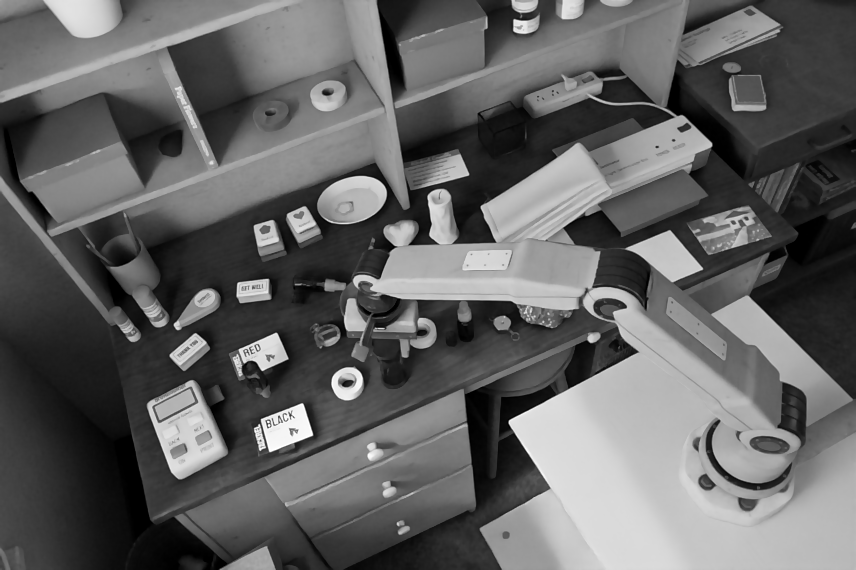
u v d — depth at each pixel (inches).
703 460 44.29
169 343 54.42
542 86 66.83
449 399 52.18
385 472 57.01
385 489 57.89
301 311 54.92
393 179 58.74
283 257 58.21
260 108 51.26
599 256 34.82
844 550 43.90
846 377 79.50
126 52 40.14
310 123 50.86
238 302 56.02
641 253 54.79
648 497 46.94
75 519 62.01
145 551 65.90
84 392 72.21
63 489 62.12
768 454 40.34
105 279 57.56
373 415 49.23
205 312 55.15
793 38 65.10
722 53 64.35
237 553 58.81
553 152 62.02
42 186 44.89
